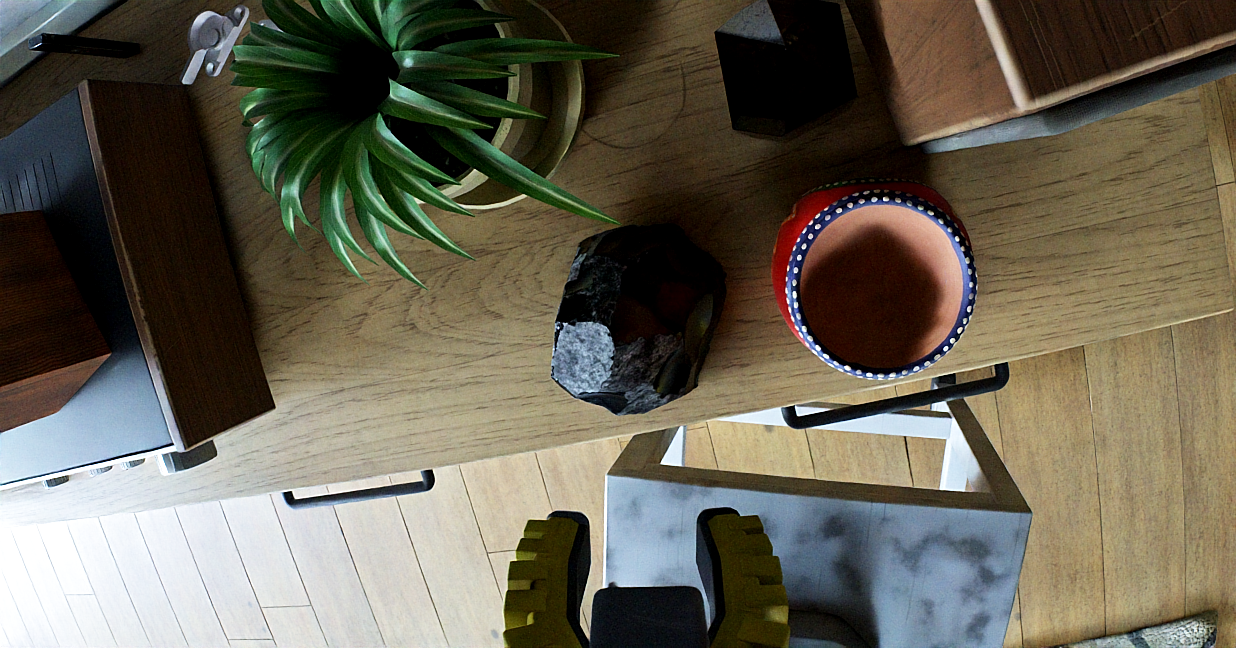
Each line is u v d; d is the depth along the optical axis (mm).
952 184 456
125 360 501
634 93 494
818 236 373
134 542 1559
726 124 484
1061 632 1093
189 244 541
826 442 1133
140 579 1581
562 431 553
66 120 478
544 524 245
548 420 554
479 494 1296
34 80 625
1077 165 433
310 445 612
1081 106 187
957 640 655
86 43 526
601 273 435
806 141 473
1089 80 178
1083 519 1054
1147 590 1044
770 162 481
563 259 528
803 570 679
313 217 570
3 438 563
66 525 1623
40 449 549
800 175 478
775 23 350
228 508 1455
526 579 219
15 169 501
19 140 495
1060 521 1064
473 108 342
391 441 591
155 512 1519
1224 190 913
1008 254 455
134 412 508
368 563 1388
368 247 563
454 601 1355
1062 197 439
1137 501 1026
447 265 550
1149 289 434
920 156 457
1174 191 418
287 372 604
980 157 448
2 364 418
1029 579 1092
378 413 589
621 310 426
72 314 486
